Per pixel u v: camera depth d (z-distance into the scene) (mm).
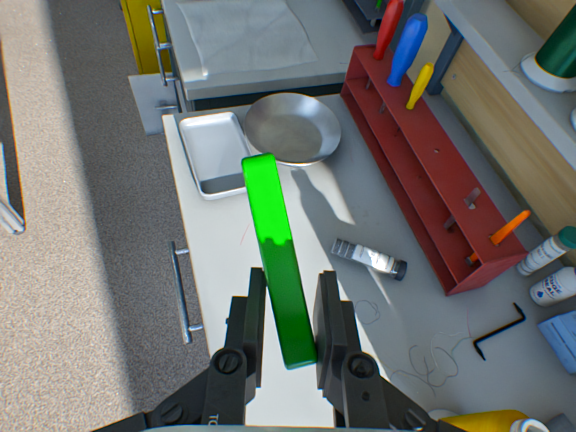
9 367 1211
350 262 523
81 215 1510
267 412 417
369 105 638
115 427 117
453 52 652
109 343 1279
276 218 156
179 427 99
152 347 1288
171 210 1569
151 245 1478
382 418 117
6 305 1305
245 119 592
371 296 501
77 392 1196
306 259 518
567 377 477
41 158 1625
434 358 469
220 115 617
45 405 1170
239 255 509
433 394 447
